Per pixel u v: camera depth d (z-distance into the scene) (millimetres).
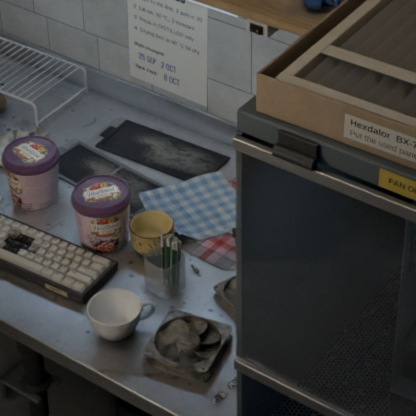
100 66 2785
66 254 2307
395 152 1528
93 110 2762
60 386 2590
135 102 2762
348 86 1627
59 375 2573
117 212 2301
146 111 2754
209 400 2041
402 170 1523
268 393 2009
